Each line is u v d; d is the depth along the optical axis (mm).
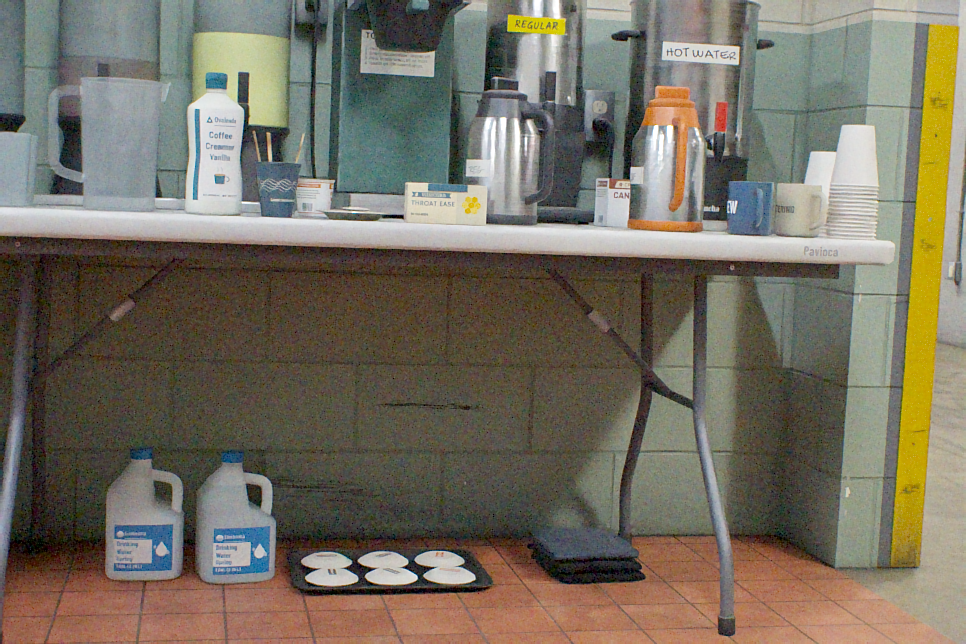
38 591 2623
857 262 2455
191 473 3026
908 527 3053
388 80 2777
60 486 2972
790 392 3279
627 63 3131
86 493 2985
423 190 2308
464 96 3064
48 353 2939
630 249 2363
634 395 3214
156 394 2994
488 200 2461
